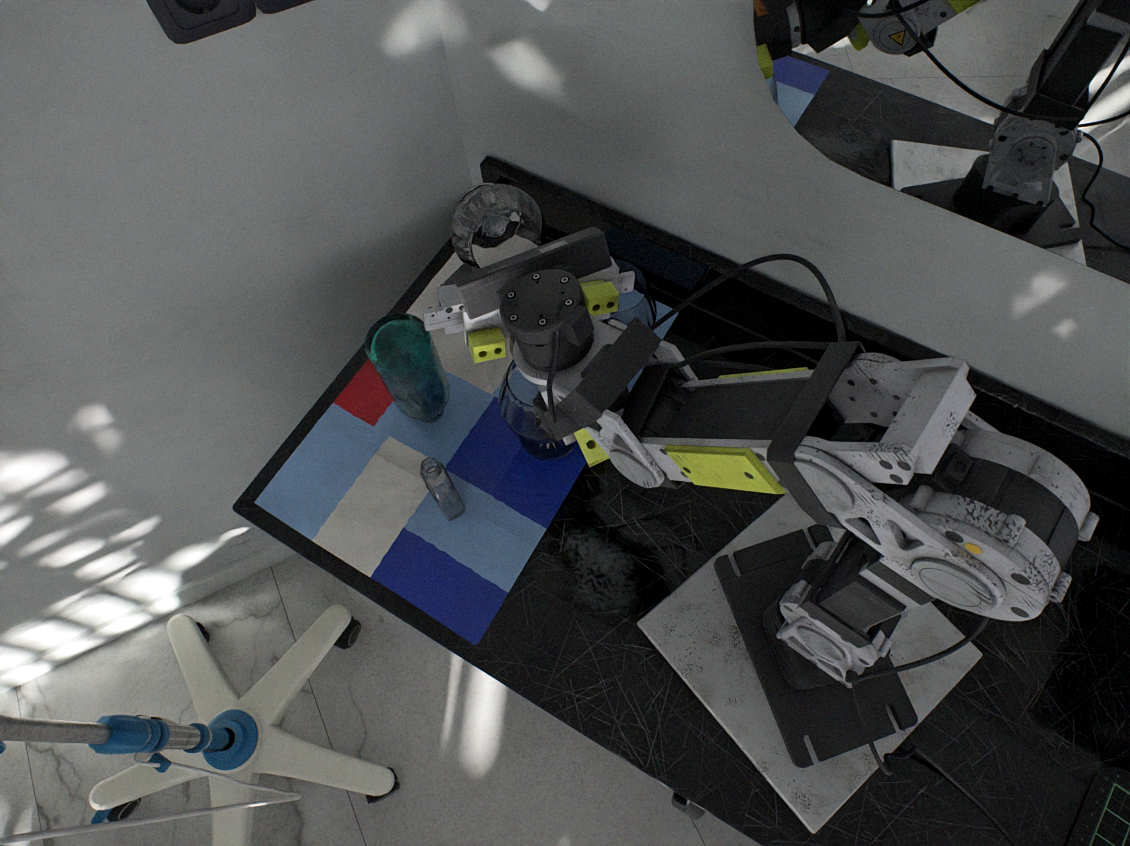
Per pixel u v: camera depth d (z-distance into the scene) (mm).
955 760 673
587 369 537
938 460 332
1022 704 693
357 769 1345
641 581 751
